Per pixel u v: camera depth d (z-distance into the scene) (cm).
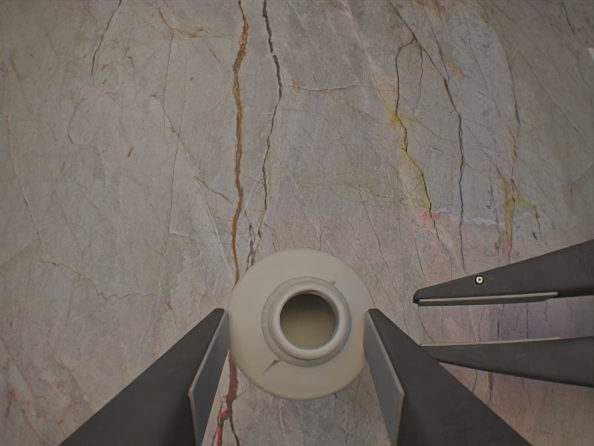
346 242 46.0
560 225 47.1
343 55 53.0
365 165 48.6
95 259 44.8
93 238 45.5
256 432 40.2
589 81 53.7
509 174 48.8
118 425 7.9
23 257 44.6
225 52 52.8
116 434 7.6
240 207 46.9
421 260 45.6
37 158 48.1
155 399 9.1
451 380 9.9
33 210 46.2
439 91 51.9
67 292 43.7
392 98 51.3
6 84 51.3
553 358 14.1
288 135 49.5
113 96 50.7
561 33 56.1
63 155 48.3
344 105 50.8
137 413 8.5
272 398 41.3
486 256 45.9
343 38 53.8
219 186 47.5
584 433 40.0
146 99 50.6
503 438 7.4
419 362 10.9
